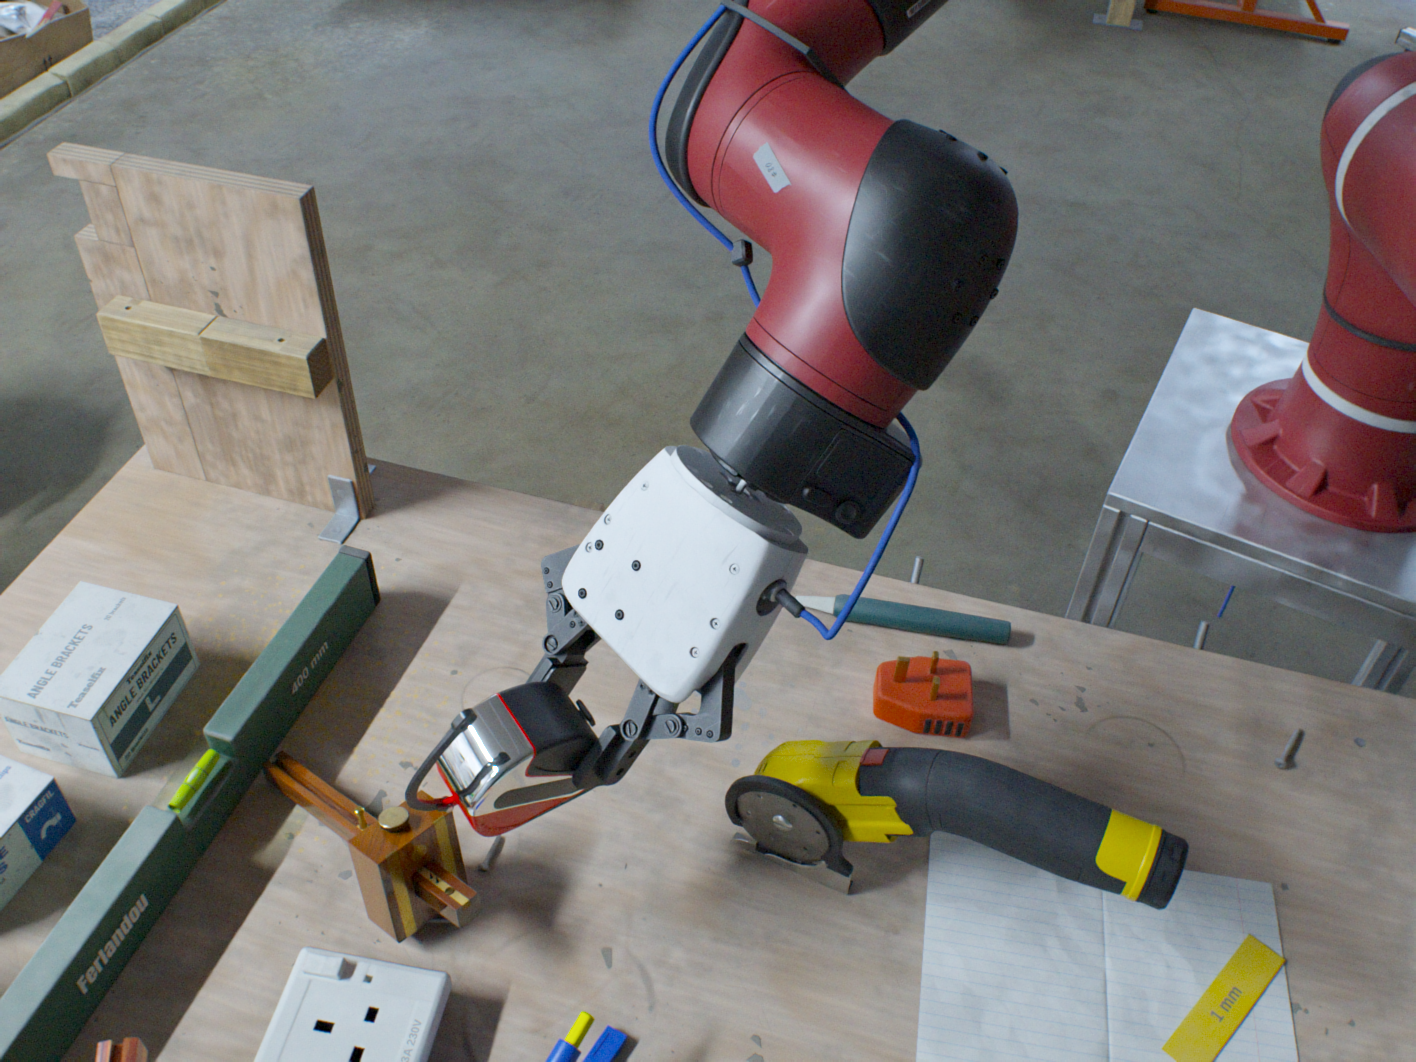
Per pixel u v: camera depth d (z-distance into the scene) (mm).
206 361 862
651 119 637
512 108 3254
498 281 2658
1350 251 984
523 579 926
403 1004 660
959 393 2426
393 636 881
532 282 2659
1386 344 989
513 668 864
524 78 3388
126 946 692
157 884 708
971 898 746
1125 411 2404
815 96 591
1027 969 713
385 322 2537
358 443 927
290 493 971
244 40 3529
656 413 2351
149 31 3452
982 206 545
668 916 732
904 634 898
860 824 705
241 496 980
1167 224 2932
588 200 2918
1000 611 917
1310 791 809
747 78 605
